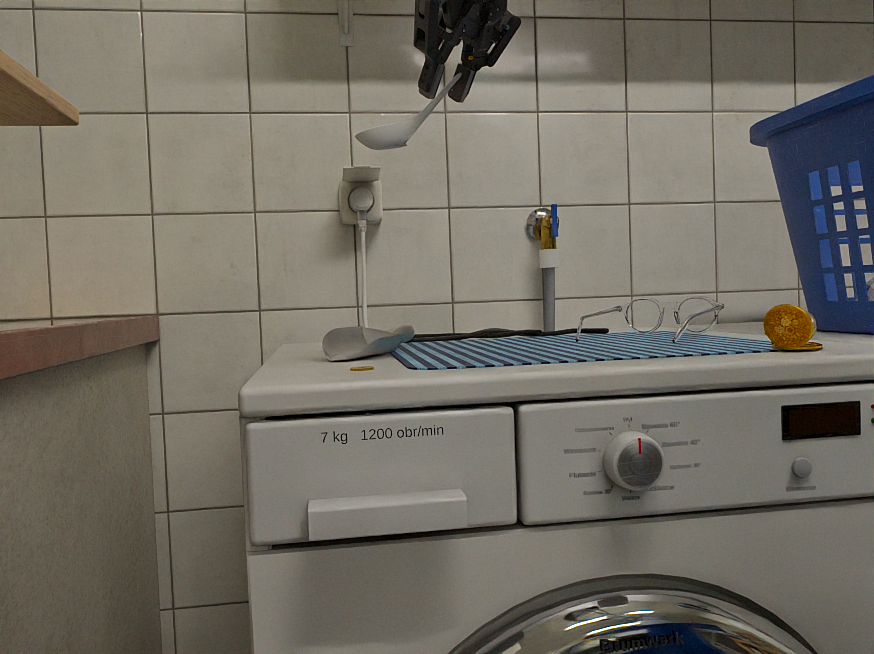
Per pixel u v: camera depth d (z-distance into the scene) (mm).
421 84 801
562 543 618
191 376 1140
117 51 1108
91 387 858
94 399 867
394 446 590
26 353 627
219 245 1140
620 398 622
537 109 1207
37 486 689
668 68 1235
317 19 1149
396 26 1167
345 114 1161
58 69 1097
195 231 1134
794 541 649
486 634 620
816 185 1043
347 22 1135
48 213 1102
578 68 1213
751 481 637
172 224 1129
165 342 1133
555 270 1219
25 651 647
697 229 1252
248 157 1141
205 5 1124
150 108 1118
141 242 1123
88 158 1108
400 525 567
